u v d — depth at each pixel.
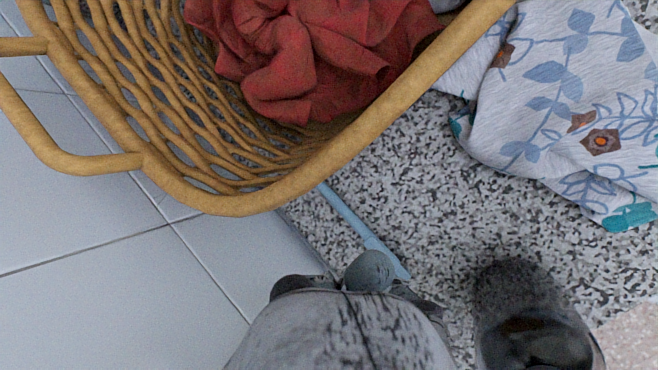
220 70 0.339
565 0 0.268
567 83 0.265
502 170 0.290
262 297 0.304
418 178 0.332
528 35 0.267
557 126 0.259
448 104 0.314
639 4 0.260
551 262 0.301
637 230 0.277
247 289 0.298
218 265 0.295
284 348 0.088
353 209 0.358
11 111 0.198
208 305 0.260
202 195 0.216
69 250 0.218
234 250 0.322
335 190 0.363
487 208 0.313
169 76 0.302
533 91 0.268
